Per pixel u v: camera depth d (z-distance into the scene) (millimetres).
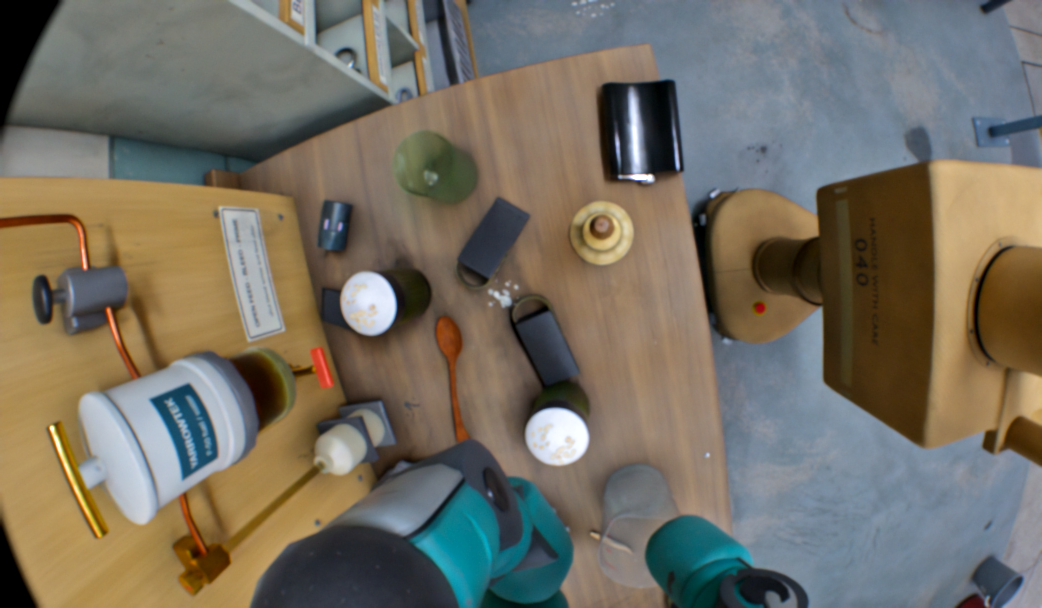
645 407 564
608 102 460
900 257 426
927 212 365
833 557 1698
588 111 488
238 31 249
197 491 267
